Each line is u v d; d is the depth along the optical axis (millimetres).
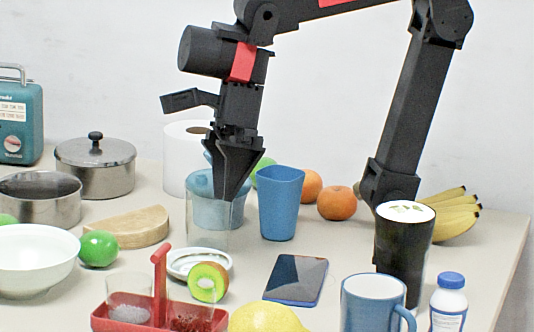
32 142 2241
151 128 2328
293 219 1996
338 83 2198
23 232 1864
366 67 2175
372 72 2175
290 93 2229
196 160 2125
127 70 2308
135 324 1683
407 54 1867
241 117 1772
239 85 1772
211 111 2283
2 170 2243
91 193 2125
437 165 2190
